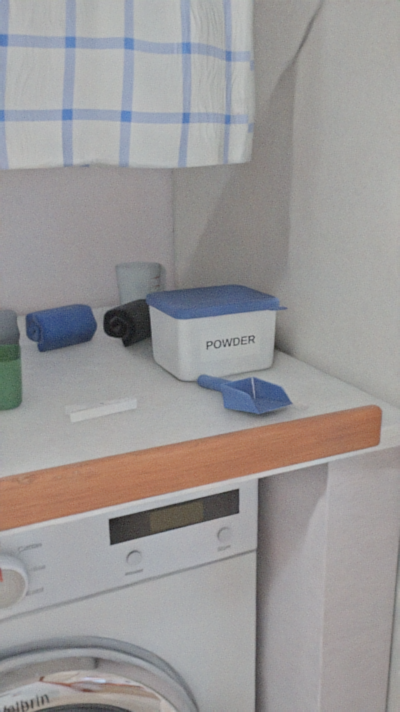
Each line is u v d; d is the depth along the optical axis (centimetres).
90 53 57.8
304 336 83.5
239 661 79.2
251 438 56.7
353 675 73.1
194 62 60.4
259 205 89.7
